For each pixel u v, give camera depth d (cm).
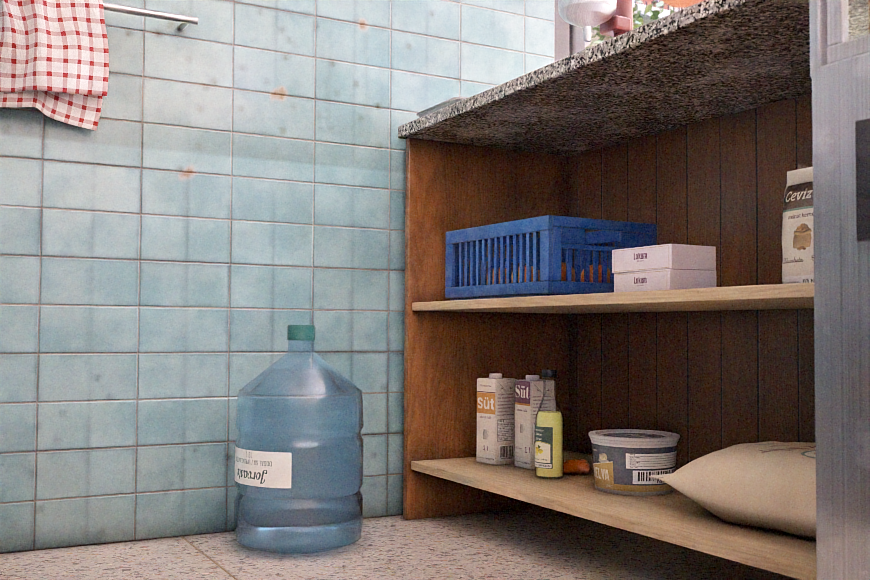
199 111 211.8
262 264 217.7
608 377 235.8
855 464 101.0
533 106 197.1
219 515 211.1
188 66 210.9
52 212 196.4
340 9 229.0
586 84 179.3
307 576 173.8
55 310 196.1
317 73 225.6
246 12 217.7
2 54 185.8
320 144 225.4
